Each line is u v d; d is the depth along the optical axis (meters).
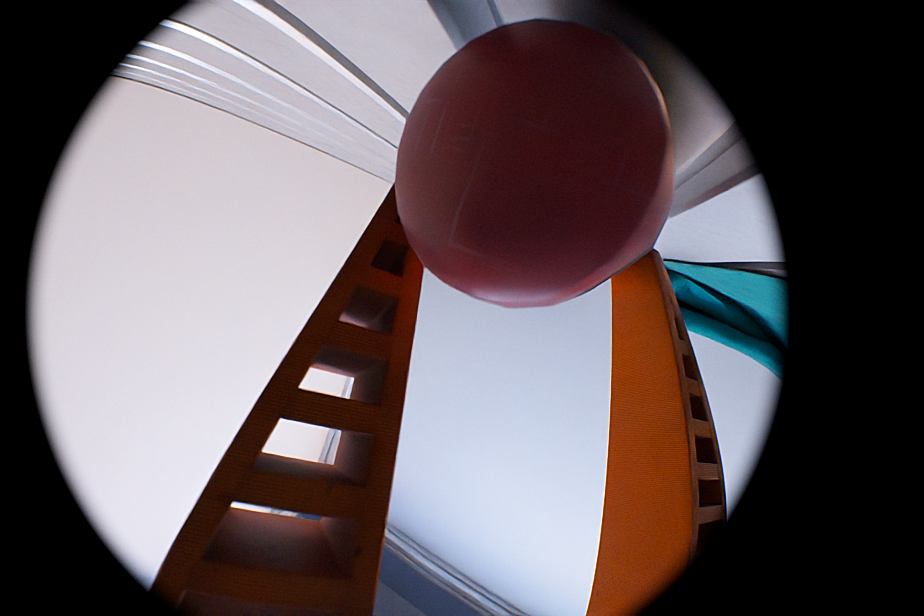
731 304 0.182
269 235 0.410
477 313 0.679
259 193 0.369
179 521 0.483
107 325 0.281
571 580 0.654
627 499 0.067
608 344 0.579
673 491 0.059
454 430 0.735
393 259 0.055
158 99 0.236
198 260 0.340
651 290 0.078
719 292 0.184
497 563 0.728
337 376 0.752
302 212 0.440
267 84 0.126
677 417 0.063
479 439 0.711
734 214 0.066
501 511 0.709
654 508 0.061
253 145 0.334
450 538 0.775
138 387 0.337
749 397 0.479
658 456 0.064
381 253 0.053
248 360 0.477
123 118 0.220
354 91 0.099
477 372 0.695
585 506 0.627
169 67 0.142
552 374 0.629
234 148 0.317
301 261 0.482
